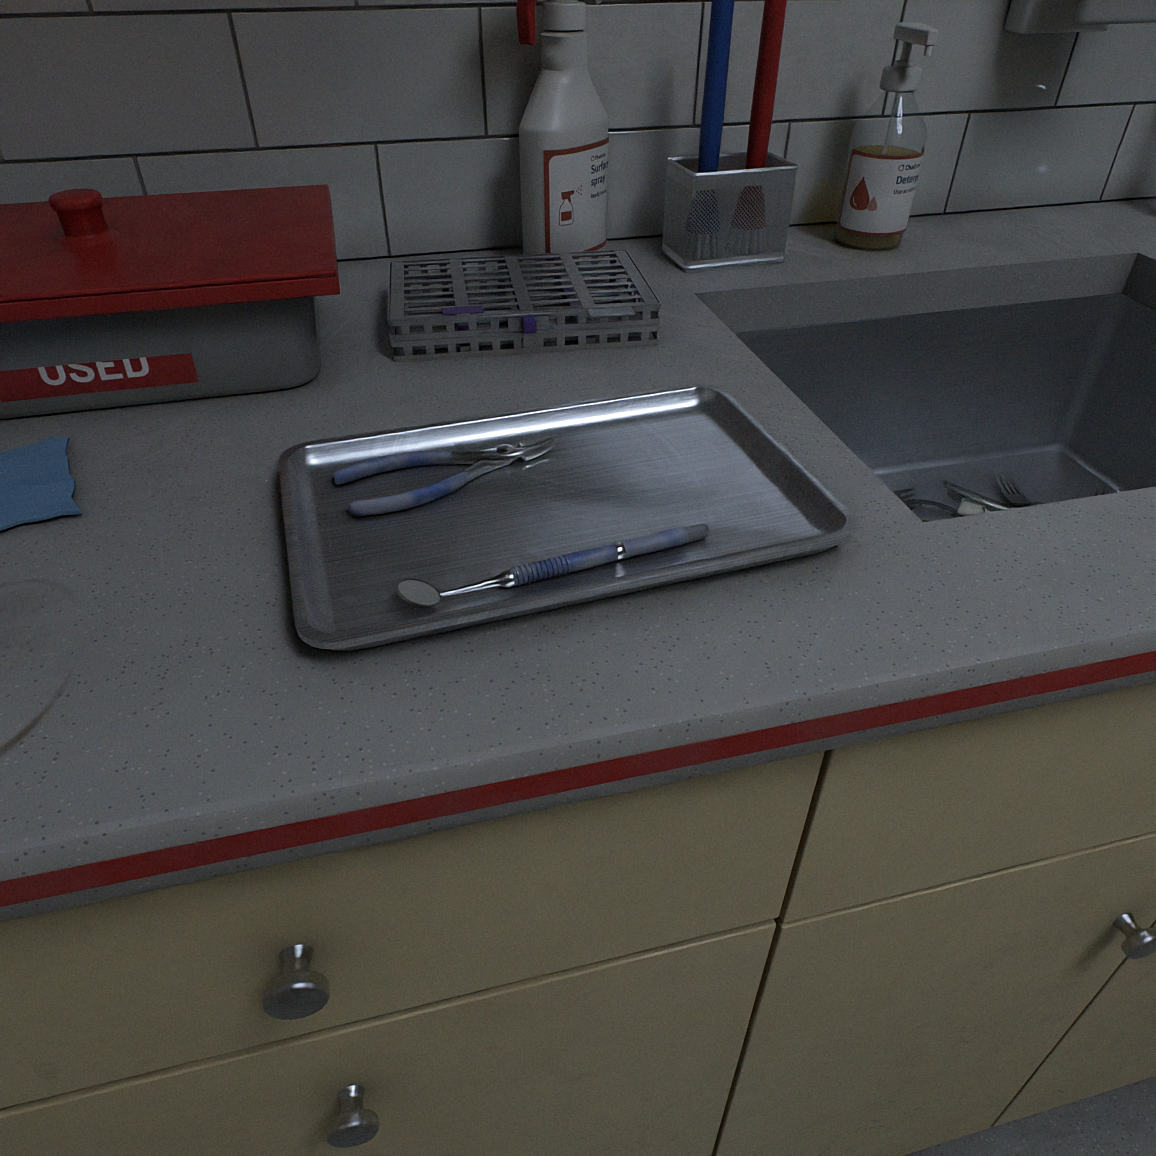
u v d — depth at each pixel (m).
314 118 0.731
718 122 0.732
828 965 0.576
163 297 0.512
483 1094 0.566
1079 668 0.400
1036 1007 0.736
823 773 0.436
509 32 0.728
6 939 0.356
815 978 0.584
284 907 0.390
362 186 0.773
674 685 0.370
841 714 0.376
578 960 0.487
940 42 0.820
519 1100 0.586
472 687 0.369
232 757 0.339
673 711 0.358
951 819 0.495
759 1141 0.773
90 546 0.450
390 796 0.336
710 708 0.360
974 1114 0.898
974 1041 0.751
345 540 0.447
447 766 0.336
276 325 0.557
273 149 0.740
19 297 0.493
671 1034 0.582
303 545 0.431
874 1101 0.785
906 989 0.637
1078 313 0.857
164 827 0.317
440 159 0.774
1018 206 0.947
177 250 0.556
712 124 0.732
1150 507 0.480
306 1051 0.474
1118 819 0.550
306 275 0.525
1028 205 0.949
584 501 0.477
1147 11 0.754
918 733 0.432
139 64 0.679
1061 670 0.398
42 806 0.321
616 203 0.837
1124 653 0.403
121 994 0.399
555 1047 0.549
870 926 0.555
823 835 0.470
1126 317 0.853
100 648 0.388
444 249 0.823
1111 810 0.540
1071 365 0.896
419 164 0.773
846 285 0.774
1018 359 0.874
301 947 0.410
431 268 0.699
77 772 0.333
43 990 0.383
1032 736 0.461
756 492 0.484
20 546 0.450
